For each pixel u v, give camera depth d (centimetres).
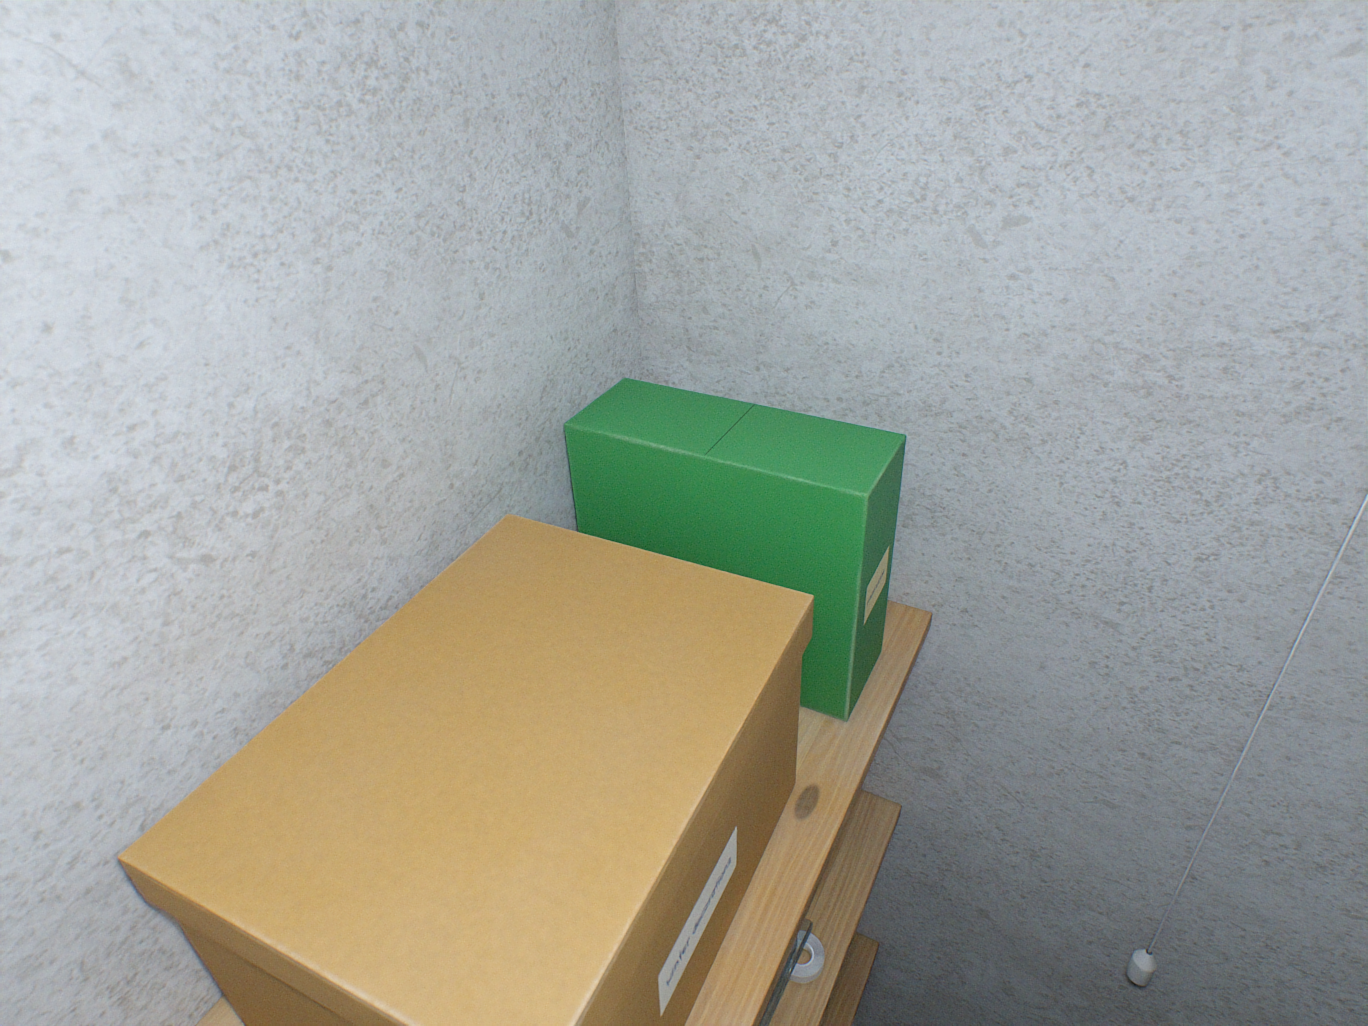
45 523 41.1
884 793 104.8
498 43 60.1
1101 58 56.8
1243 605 71.2
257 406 49.8
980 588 83.0
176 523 47.0
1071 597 78.7
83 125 38.7
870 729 74.5
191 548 48.2
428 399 62.2
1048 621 81.2
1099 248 62.7
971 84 61.3
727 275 78.8
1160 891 91.6
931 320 71.7
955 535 81.3
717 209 75.9
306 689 58.2
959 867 105.2
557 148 68.5
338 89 49.6
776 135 69.9
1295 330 59.5
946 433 76.3
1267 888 84.7
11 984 45.2
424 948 39.3
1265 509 66.5
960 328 70.8
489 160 62.0
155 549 46.3
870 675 79.9
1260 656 72.8
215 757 52.9
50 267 38.8
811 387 80.6
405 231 56.6
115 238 40.9
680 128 73.6
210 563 49.5
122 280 41.6
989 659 86.8
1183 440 66.8
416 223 57.3
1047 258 64.8
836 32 63.8
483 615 58.7
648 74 72.5
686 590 60.1
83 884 47.2
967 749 94.5
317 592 57.1
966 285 68.8
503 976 38.1
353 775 47.7
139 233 41.8
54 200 38.3
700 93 71.2
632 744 48.8
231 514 49.9
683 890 48.0
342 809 45.9
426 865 42.9
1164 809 85.8
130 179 40.9
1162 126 57.1
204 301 45.5
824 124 67.7
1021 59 59.0
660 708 51.0
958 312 70.2
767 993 56.6
